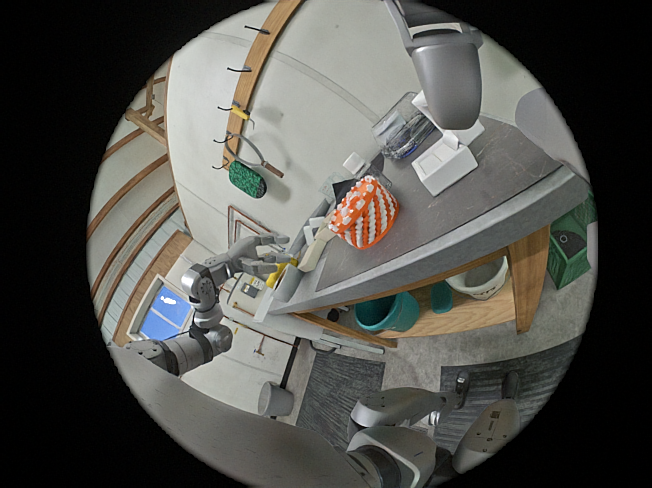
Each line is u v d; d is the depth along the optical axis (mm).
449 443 294
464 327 521
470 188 112
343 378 1096
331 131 532
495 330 505
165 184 1570
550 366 183
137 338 781
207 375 1185
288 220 1001
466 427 306
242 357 1571
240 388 1346
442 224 125
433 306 692
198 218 1274
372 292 208
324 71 352
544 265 119
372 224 189
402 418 202
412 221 165
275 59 313
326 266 315
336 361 1294
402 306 662
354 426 187
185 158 709
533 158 60
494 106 275
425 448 89
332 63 326
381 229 198
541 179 53
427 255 128
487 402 323
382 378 847
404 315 674
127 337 653
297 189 793
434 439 359
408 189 207
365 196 178
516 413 75
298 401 1302
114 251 829
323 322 720
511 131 82
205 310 221
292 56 308
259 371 1606
